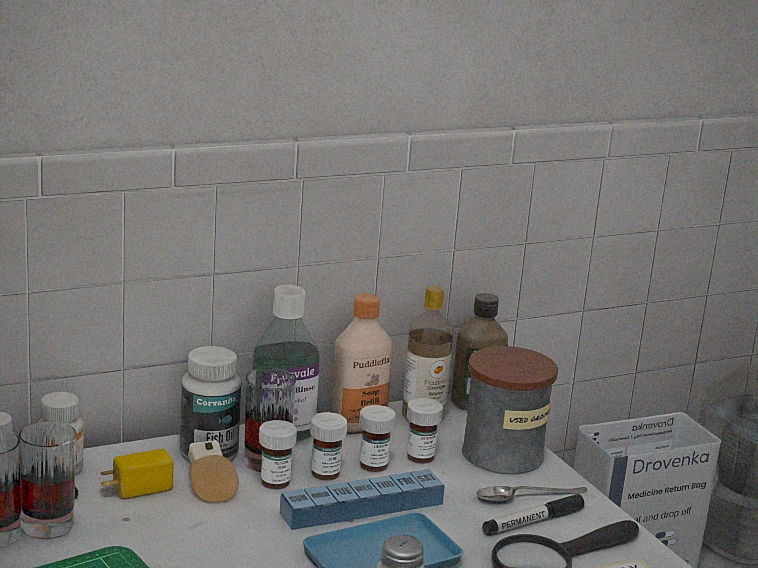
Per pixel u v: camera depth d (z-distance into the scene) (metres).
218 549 1.415
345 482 1.513
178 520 1.462
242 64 1.548
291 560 1.406
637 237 1.892
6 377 1.545
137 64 1.493
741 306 2.031
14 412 1.565
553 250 1.833
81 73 1.469
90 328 1.570
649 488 1.802
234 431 1.581
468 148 1.714
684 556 1.876
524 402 1.582
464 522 1.502
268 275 1.650
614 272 1.896
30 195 1.482
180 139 1.547
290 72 1.578
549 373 1.597
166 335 1.617
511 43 1.698
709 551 1.943
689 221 1.925
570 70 1.753
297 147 1.608
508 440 1.599
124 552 1.391
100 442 1.629
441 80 1.672
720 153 1.905
